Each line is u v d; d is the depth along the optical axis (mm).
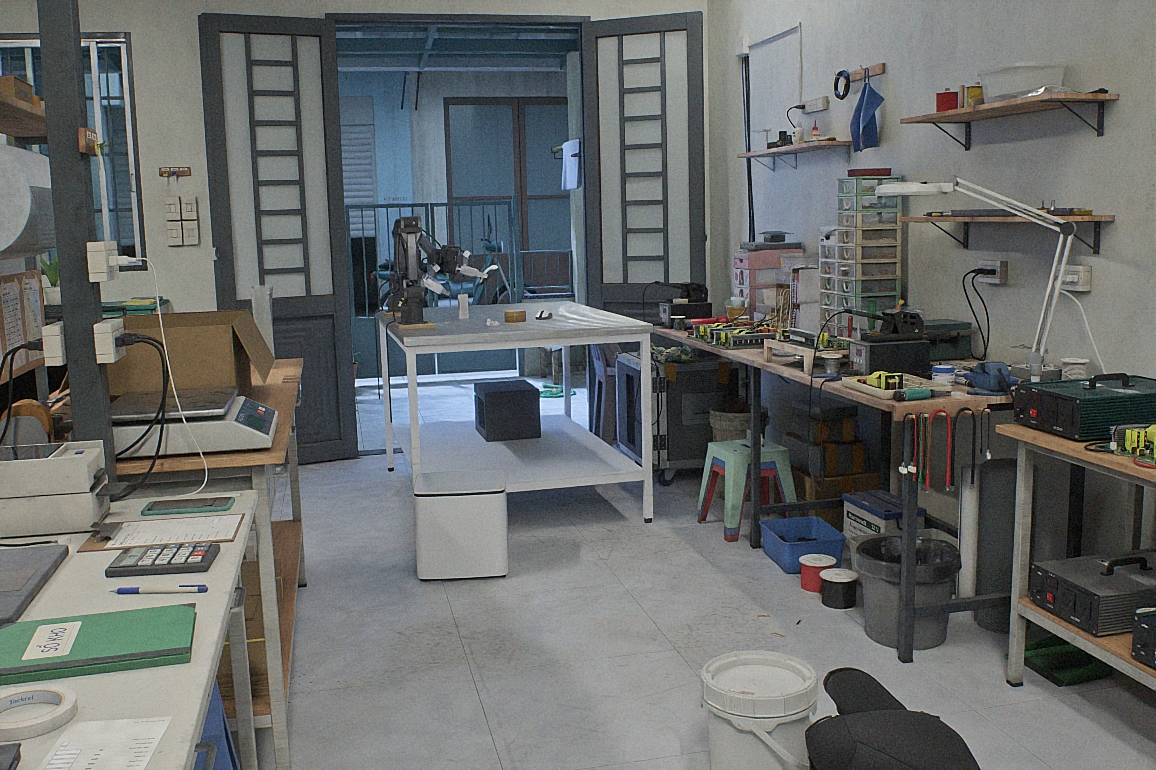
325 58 5416
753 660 2463
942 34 3678
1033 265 3277
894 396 2833
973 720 2612
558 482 4286
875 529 3811
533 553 4050
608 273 5894
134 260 1962
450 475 3933
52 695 1130
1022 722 2590
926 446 2789
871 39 4163
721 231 5918
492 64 8836
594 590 3630
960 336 3523
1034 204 3252
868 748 1992
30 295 2730
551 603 3517
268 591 2214
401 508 4734
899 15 3947
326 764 2487
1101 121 2929
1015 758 2419
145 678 1197
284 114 5382
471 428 5332
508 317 4497
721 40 5734
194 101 5379
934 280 3836
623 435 5288
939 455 3872
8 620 1351
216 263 5283
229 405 2218
